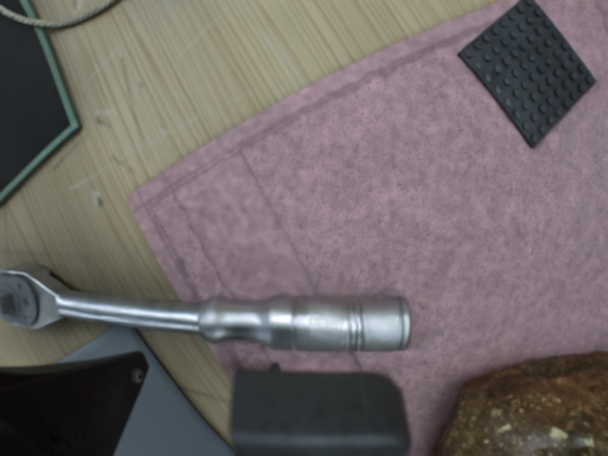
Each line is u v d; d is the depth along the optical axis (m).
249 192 0.172
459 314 0.174
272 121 0.167
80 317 0.168
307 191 0.171
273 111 0.167
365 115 0.164
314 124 0.166
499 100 0.155
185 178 0.173
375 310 0.153
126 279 0.185
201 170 0.172
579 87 0.149
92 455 0.095
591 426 0.117
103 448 0.102
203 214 0.175
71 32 0.169
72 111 0.171
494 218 0.167
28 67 0.169
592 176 0.159
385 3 0.158
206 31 0.165
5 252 0.190
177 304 0.166
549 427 0.122
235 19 0.164
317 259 0.175
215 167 0.172
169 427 0.195
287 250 0.175
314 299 0.160
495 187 0.165
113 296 0.171
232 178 0.172
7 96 0.172
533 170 0.162
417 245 0.171
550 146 0.159
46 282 0.172
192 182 0.174
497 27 0.148
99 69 0.171
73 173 0.180
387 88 0.162
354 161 0.168
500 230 0.167
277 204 0.172
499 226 0.167
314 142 0.168
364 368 0.181
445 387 0.180
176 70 0.169
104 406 0.107
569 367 0.157
